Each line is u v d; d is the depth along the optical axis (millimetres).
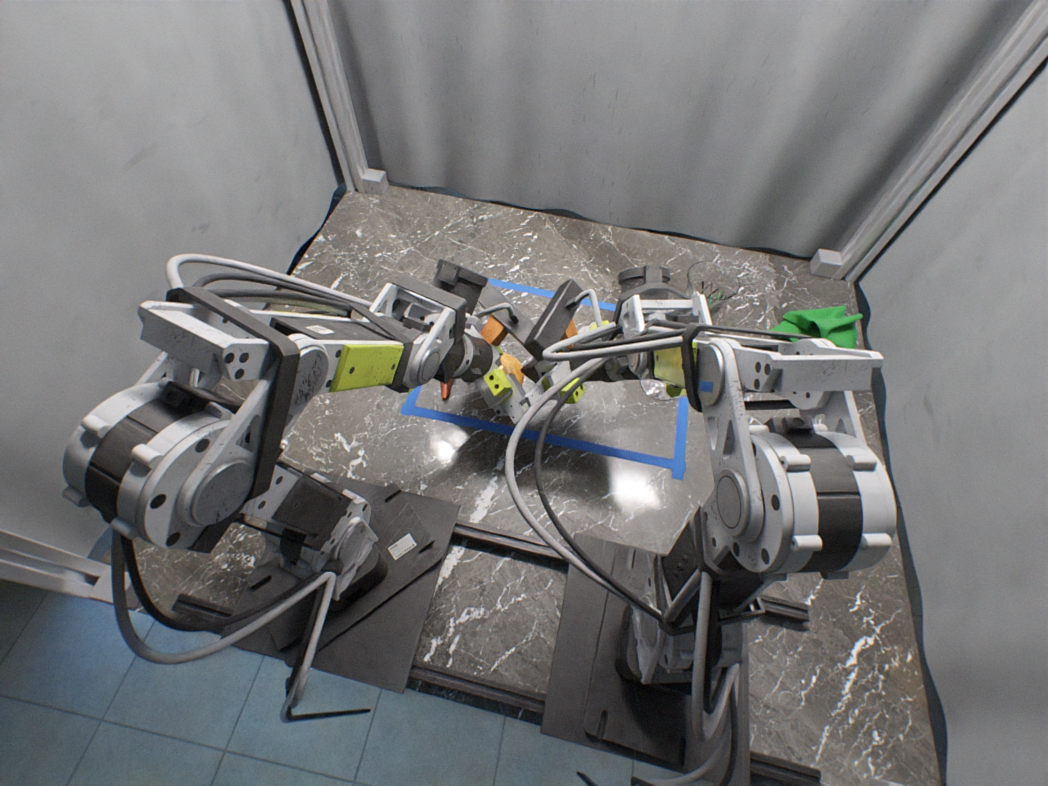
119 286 620
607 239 1010
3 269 489
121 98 561
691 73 775
